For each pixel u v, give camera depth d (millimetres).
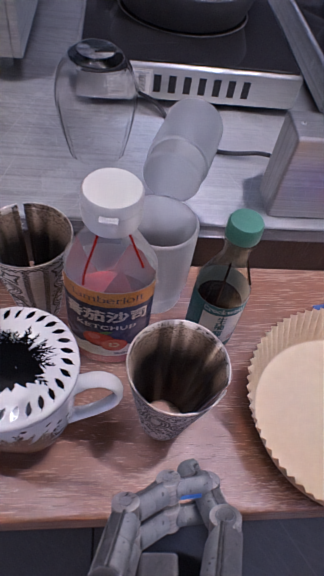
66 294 366
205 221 490
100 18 614
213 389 342
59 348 308
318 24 690
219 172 544
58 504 353
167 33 611
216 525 225
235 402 422
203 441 396
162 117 599
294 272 529
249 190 531
